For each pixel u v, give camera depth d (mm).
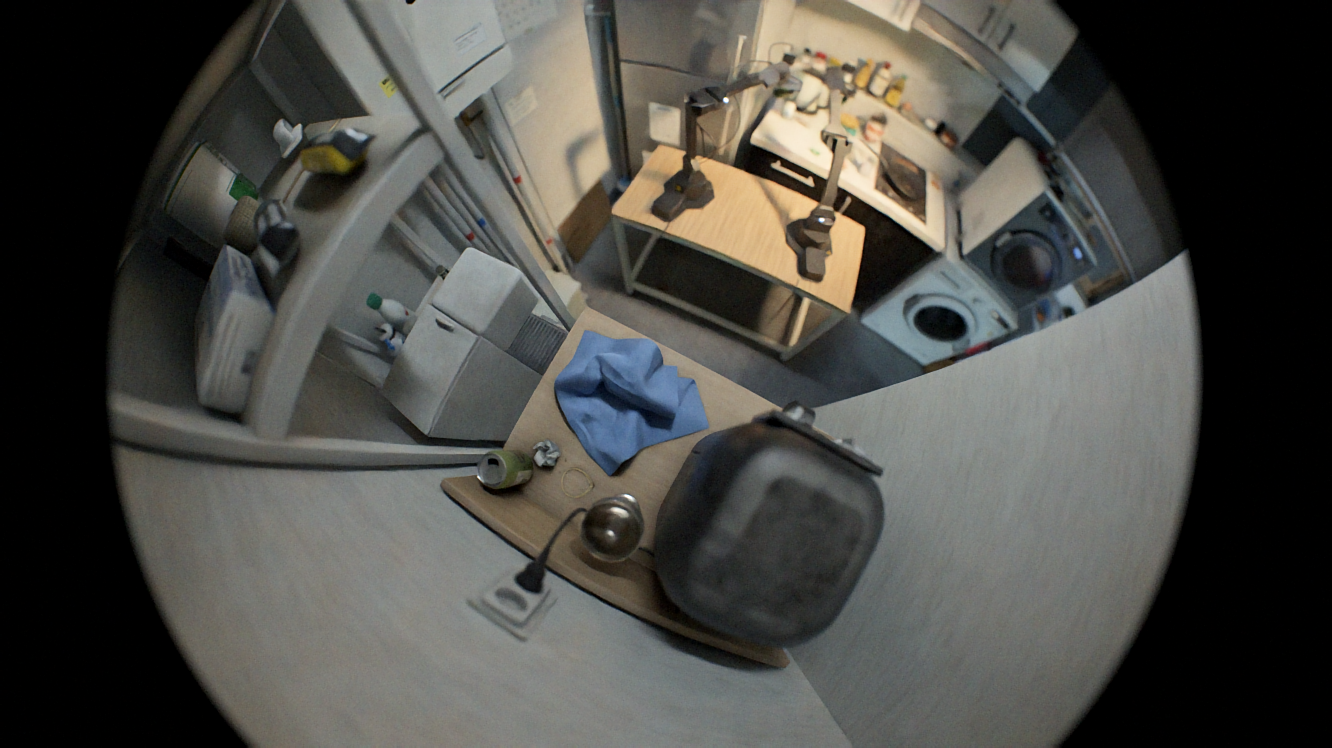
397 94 380
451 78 467
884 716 181
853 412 757
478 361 571
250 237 186
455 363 526
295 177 225
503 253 1253
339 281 209
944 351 1508
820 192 1224
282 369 174
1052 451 174
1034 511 171
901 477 459
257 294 158
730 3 564
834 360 1796
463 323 546
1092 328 136
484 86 563
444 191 875
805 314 1859
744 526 293
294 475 203
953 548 270
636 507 459
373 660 114
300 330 184
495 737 115
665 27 738
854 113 1125
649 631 378
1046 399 205
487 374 620
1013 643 104
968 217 955
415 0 224
